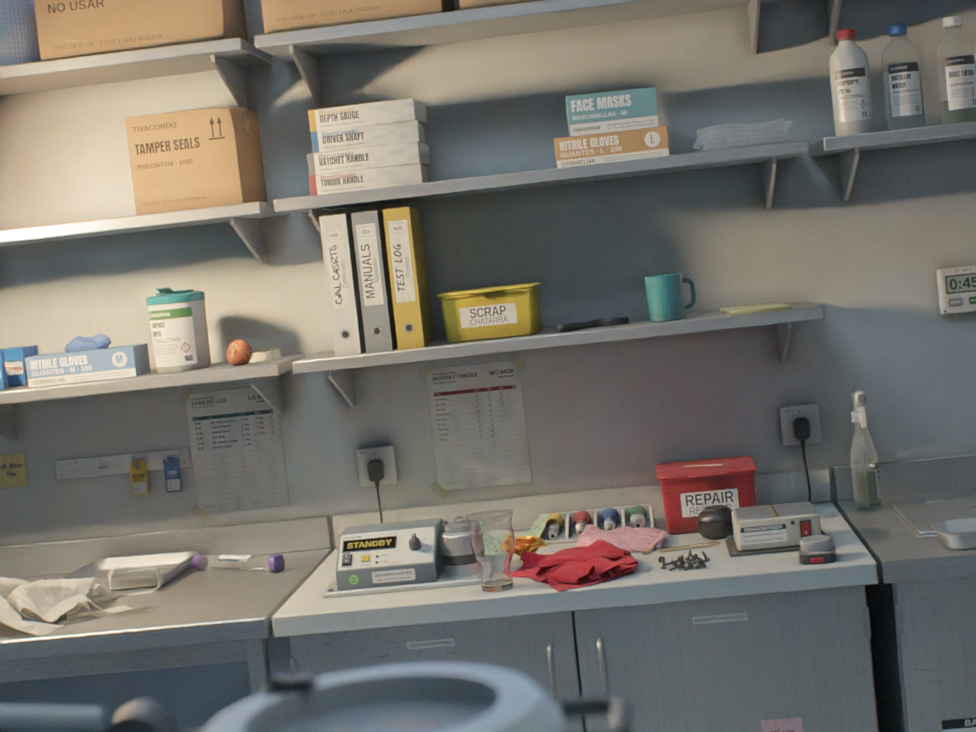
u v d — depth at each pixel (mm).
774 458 3726
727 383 3721
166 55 3457
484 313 3502
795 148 3372
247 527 3816
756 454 3729
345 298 3489
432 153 3730
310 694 837
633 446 3749
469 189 3431
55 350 3836
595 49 3683
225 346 3804
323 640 3149
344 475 3807
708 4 3538
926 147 3644
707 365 3721
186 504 3841
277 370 3494
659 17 3667
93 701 3898
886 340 3686
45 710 798
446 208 3738
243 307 3793
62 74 3532
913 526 3276
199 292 3606
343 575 3250
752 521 3221
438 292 3755
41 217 3813
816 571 3039
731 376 3719
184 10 3472
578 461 3762
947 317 3671
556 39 3688
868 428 3705
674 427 3738
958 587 3047
